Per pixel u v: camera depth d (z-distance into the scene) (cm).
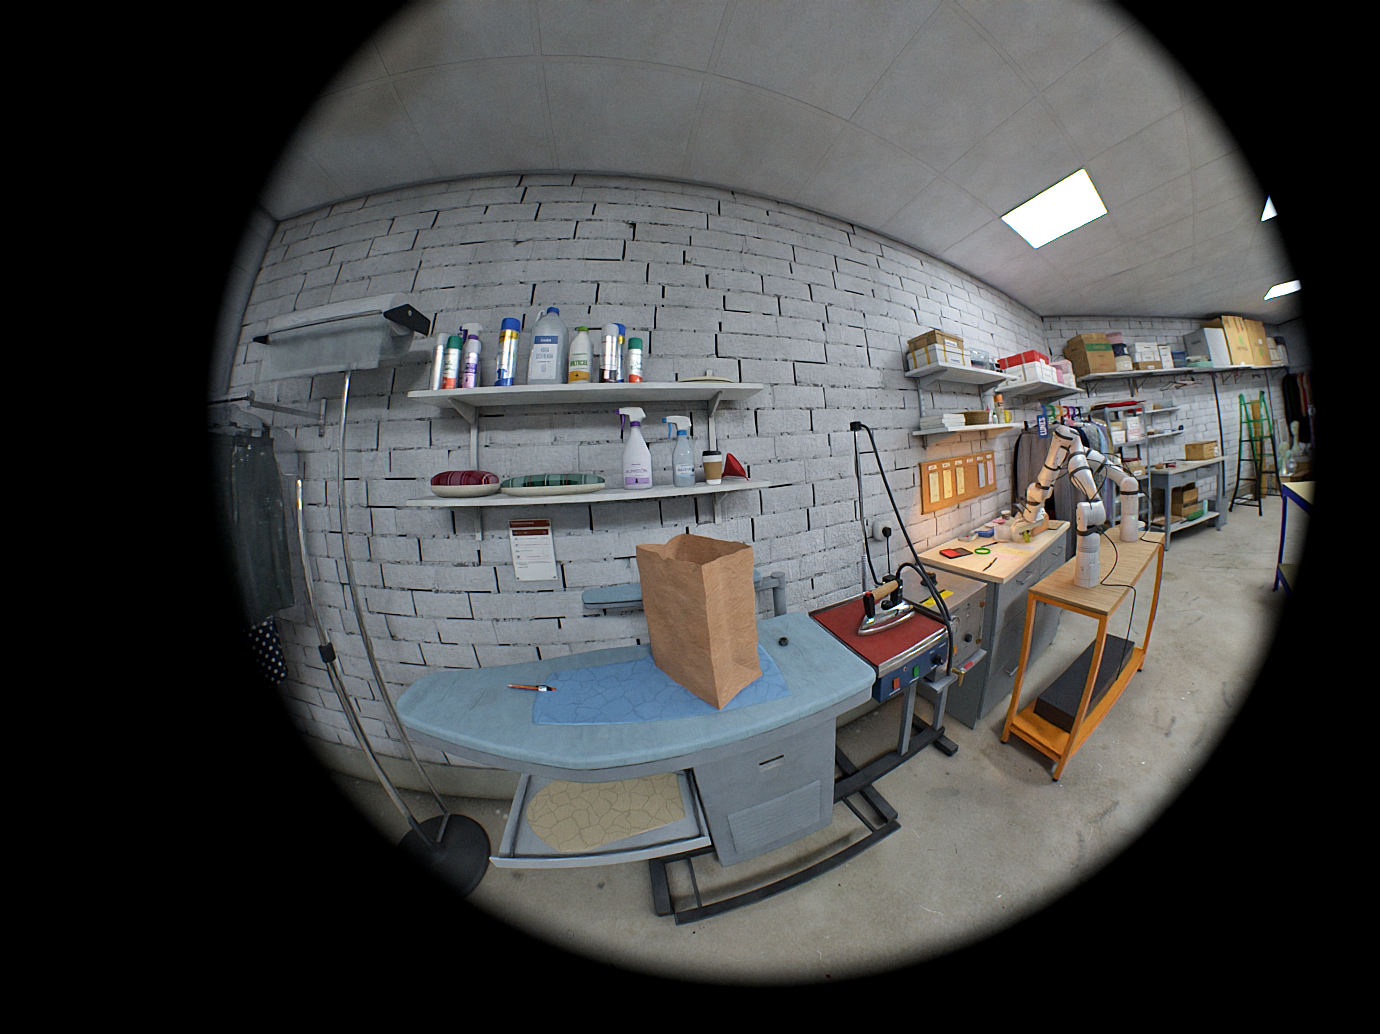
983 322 198.5
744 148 103.1
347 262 57.0
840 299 143.0
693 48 57.7
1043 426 160.0
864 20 47.8
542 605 82.2
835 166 113.9
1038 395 207.2
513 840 24.5
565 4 33.3
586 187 102.2
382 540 60.9
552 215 95.9
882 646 70.9
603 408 98.7
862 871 41.8
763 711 50.4
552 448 90.8
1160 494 203.2
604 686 56.0
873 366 145.4
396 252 68.2
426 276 74.5
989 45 45.4
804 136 97.7
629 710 49.1
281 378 42.0
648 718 47.3
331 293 54.3
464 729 31.4
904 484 144.9
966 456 165.3
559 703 47.3
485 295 84.7
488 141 68.8
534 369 79.7
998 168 99.5
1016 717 79.7
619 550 95.1
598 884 33.6
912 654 65.8
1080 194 97.2
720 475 94.7
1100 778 38.3
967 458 166.2
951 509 157.9
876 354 147.2
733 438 115.1
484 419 82.2
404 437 69.1
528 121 68.1
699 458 109.4
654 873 40.7
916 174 114.1
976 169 103.6
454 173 74.8
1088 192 93.6
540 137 76.8
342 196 49.6
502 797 54.9
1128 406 192.8
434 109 45.3
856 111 84.0
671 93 73.5
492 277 85.8
